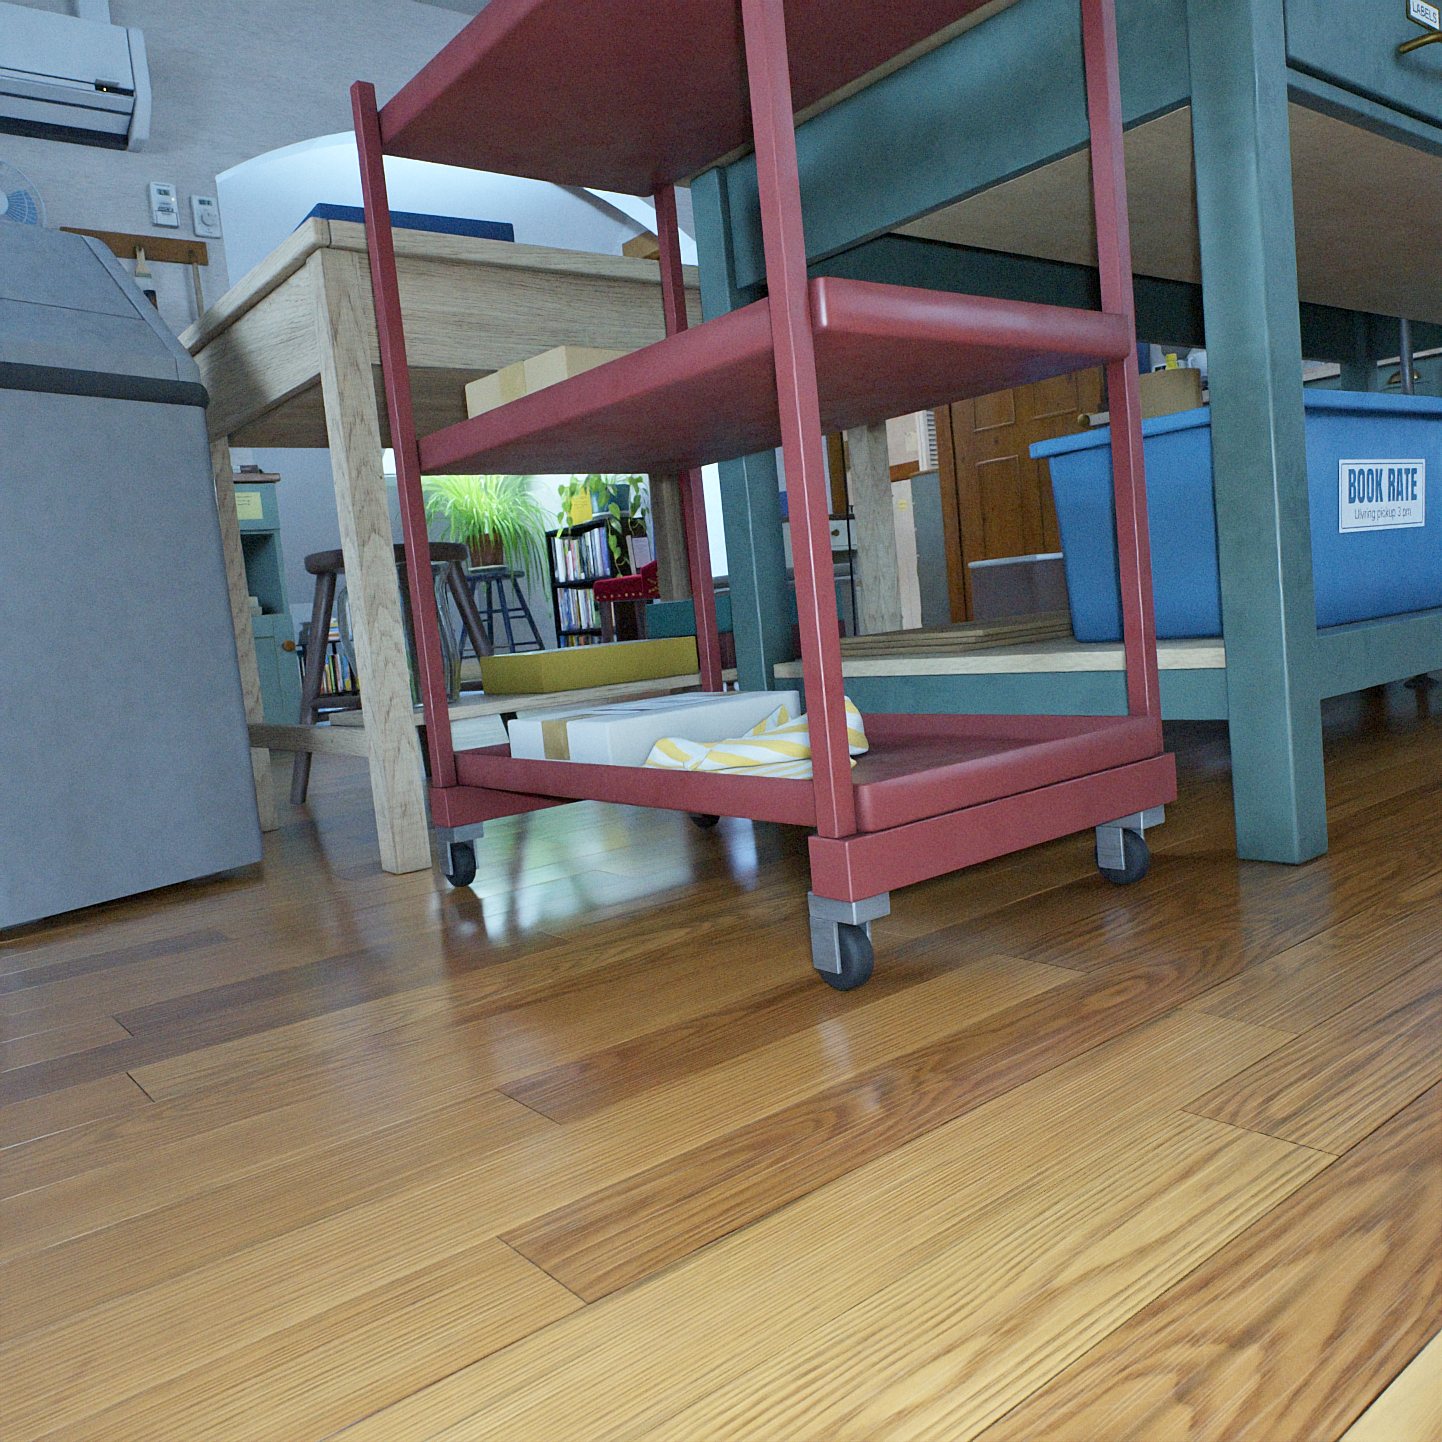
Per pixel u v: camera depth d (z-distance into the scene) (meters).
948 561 6.032
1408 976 0.785
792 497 0.809
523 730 1.284
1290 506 1.071
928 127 1.318
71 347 1.380
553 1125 0.682
